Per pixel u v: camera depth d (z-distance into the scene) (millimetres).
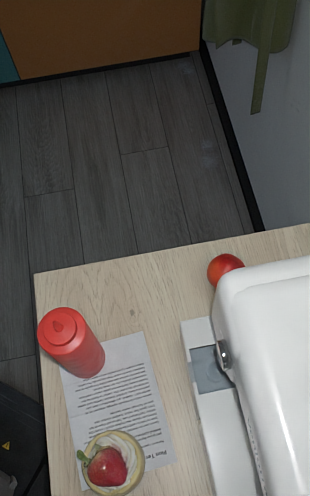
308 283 409
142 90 1850
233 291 415
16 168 1718
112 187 1669
